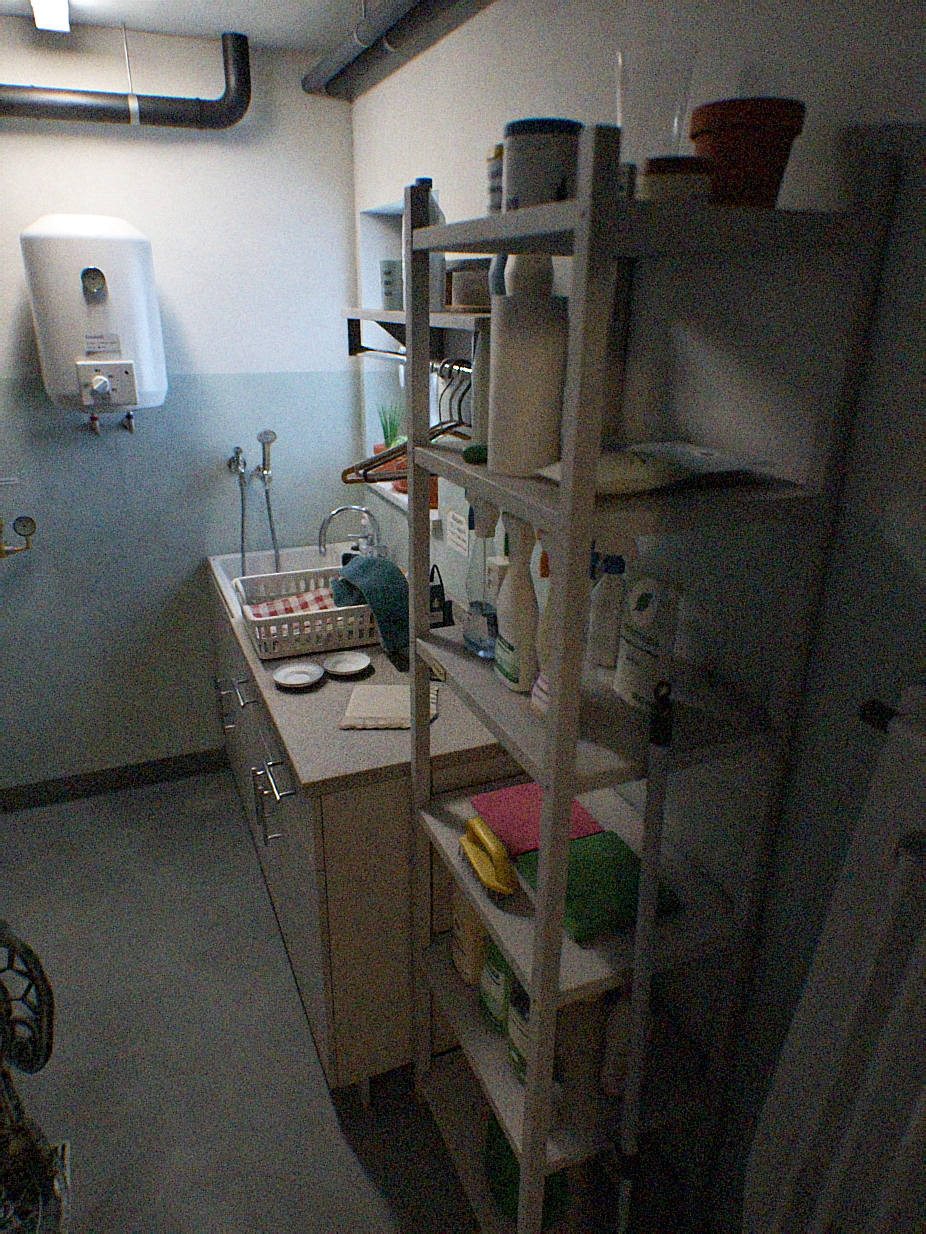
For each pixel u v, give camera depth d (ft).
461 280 6.601
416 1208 5.499
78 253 7.026
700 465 3.531
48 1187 4.233
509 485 3.483
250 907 8.177
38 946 7.655
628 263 4.495
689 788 4.688
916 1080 3.124
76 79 7.528
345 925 5.498
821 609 3.613
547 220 2.829
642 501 3.238
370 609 6.760
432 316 4.976
